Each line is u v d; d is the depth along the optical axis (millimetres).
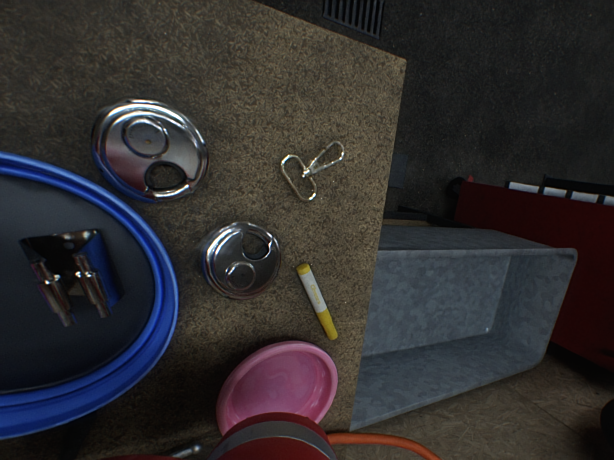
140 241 251
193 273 289
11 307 231
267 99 273
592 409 951
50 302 209
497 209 1309
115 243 250
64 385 261
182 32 233
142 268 265
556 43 1644
